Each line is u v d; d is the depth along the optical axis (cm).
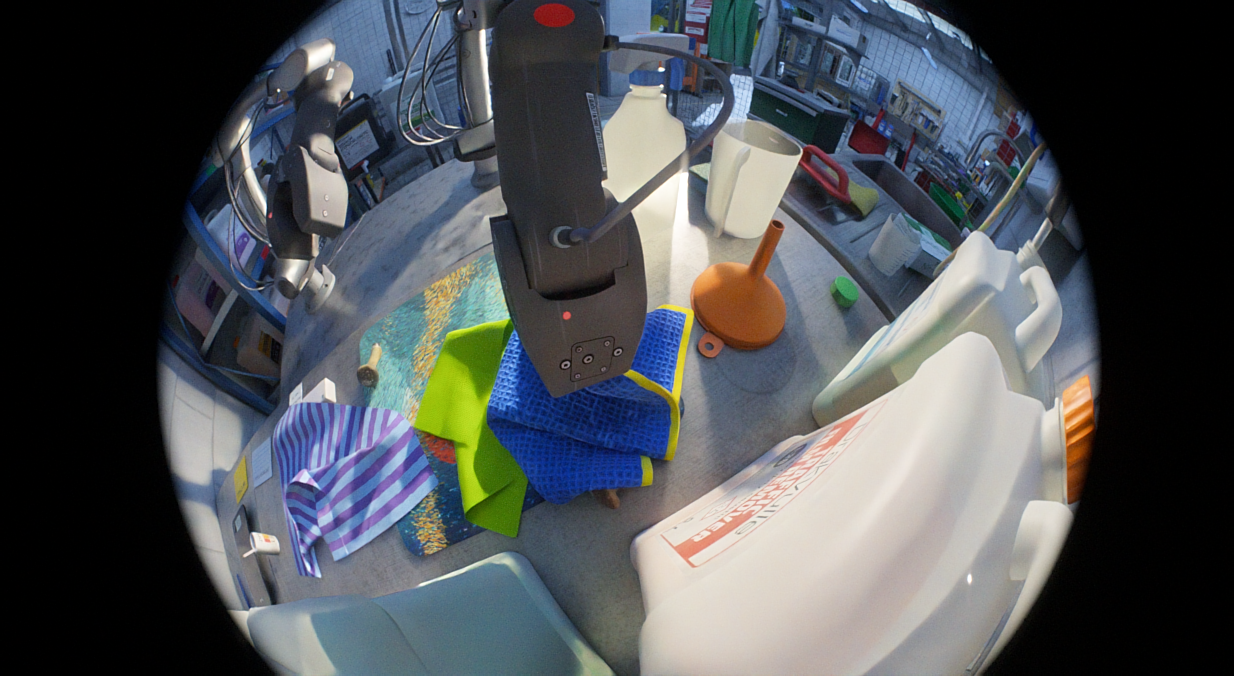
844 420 16.2
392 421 27.1
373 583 19.1
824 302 35.5
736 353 32.0
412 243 44.2
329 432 26.4
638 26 199.5
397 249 43.8
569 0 7.7
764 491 14.6
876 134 89.2
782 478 14.6
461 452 25.5
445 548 22.7
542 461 24.6
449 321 33.3
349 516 22.0
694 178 43.0
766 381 30.7
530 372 28.3
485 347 30.2
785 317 32.7
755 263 27.6
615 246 16.4
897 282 39.5
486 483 24.7
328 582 17.1
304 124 9.4
